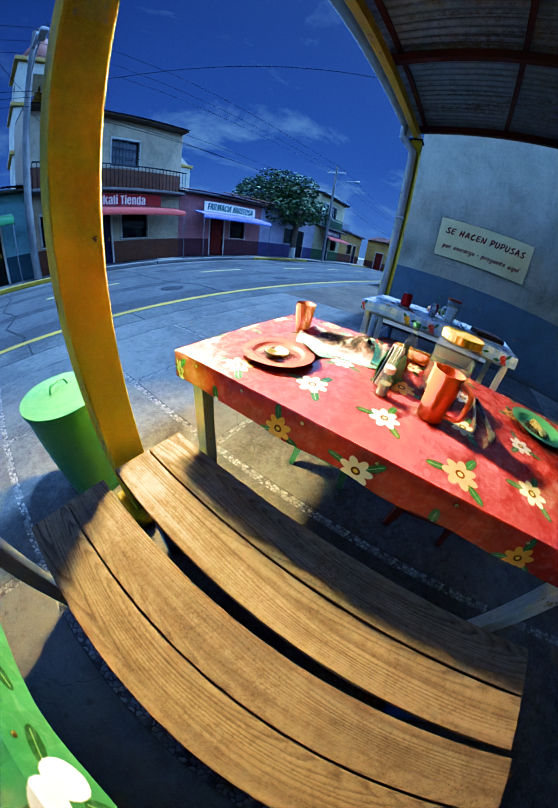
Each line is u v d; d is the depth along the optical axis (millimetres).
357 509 1183
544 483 421
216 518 621
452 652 359
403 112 1295
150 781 237
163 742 349
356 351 850
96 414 627
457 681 303
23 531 768
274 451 1452
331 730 253
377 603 472
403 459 456
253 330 922
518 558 334
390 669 347
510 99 786
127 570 463
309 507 1173
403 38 608
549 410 2548
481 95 885
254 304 4159
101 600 392
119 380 652
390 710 448
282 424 572
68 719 310
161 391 1791
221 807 210
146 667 311
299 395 594
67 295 437
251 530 607
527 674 460
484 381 2894
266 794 151
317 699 303
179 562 868
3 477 937
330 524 1106
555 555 283
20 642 435
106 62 195
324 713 280
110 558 474
